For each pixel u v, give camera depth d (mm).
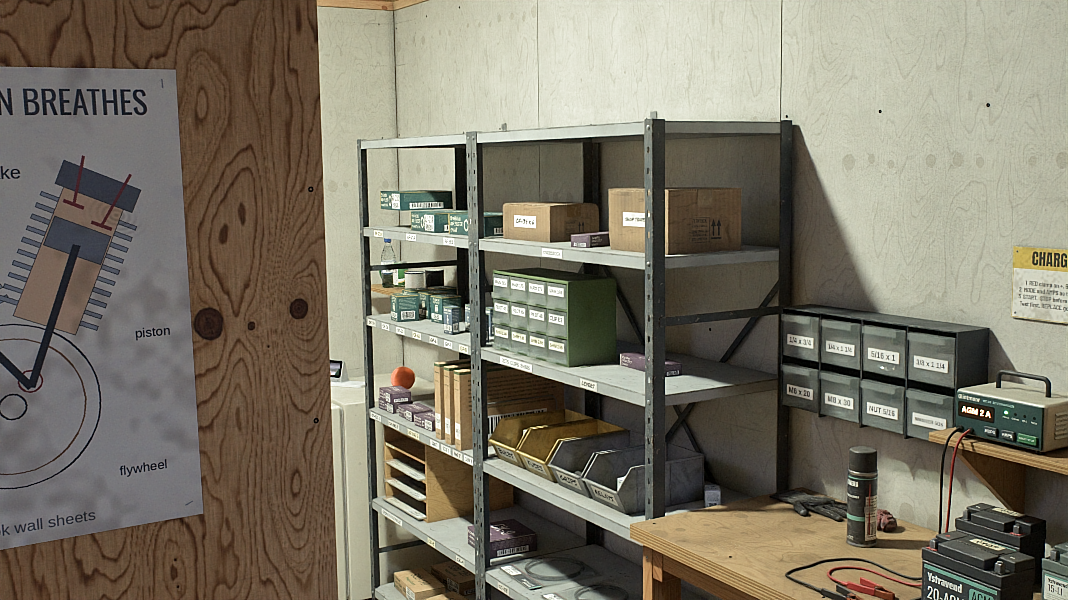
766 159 2996
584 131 2910
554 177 3914
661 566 2635
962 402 2235
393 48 4972
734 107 3090
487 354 3457
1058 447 2112
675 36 3287
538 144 3951
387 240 4800
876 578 2308
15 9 1391
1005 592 1937
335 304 4944
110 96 1456
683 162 3297
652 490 2762
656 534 2601
